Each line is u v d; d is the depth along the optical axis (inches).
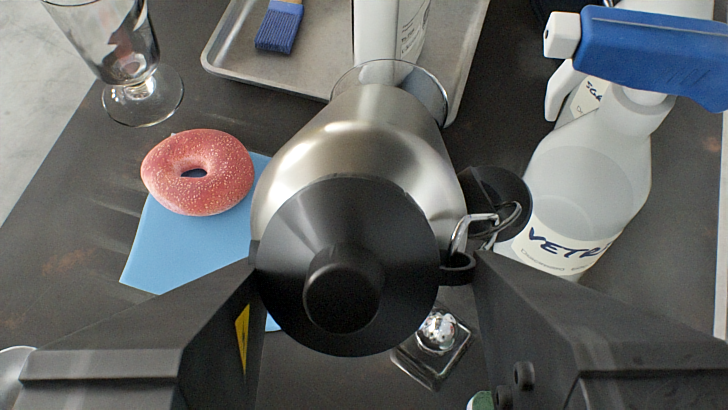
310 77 23.41
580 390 3.81
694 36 11.03
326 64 23.70
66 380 3.82
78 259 20.03
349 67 23.63
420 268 6.36
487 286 6.59
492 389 6.43
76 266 19.91
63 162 21.75
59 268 19.88
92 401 3.77
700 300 19.30
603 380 3.81
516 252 17.87
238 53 23.97
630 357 3.83
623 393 3.75
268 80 22.44
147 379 3.82
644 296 19.37
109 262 19.97
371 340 6.62
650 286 19.52
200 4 25.27
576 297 5.06
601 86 18.27
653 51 10.93
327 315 5.86
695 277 19.66
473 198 9.18
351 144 7.35
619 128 12.79
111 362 3.87
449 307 19.22
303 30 24.51
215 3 25.29
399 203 6.23
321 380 18.20
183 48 24.18
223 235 20.38
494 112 22.69
